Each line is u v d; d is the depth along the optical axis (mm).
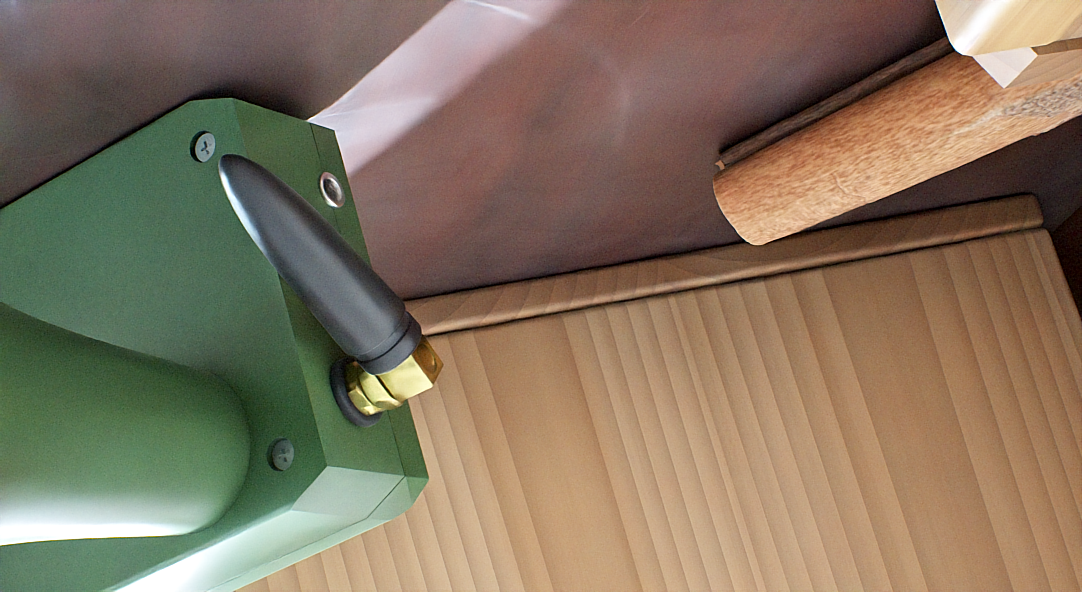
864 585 495
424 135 423
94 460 337
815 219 459
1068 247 584
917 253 527
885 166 445
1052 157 524
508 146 437
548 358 497
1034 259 533
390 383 367
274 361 368
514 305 500
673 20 407
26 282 397
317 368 369
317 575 469
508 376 494
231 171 349
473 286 500
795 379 509
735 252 517
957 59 436
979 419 516
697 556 489
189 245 380
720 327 509
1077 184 545
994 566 504
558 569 481
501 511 483
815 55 437
